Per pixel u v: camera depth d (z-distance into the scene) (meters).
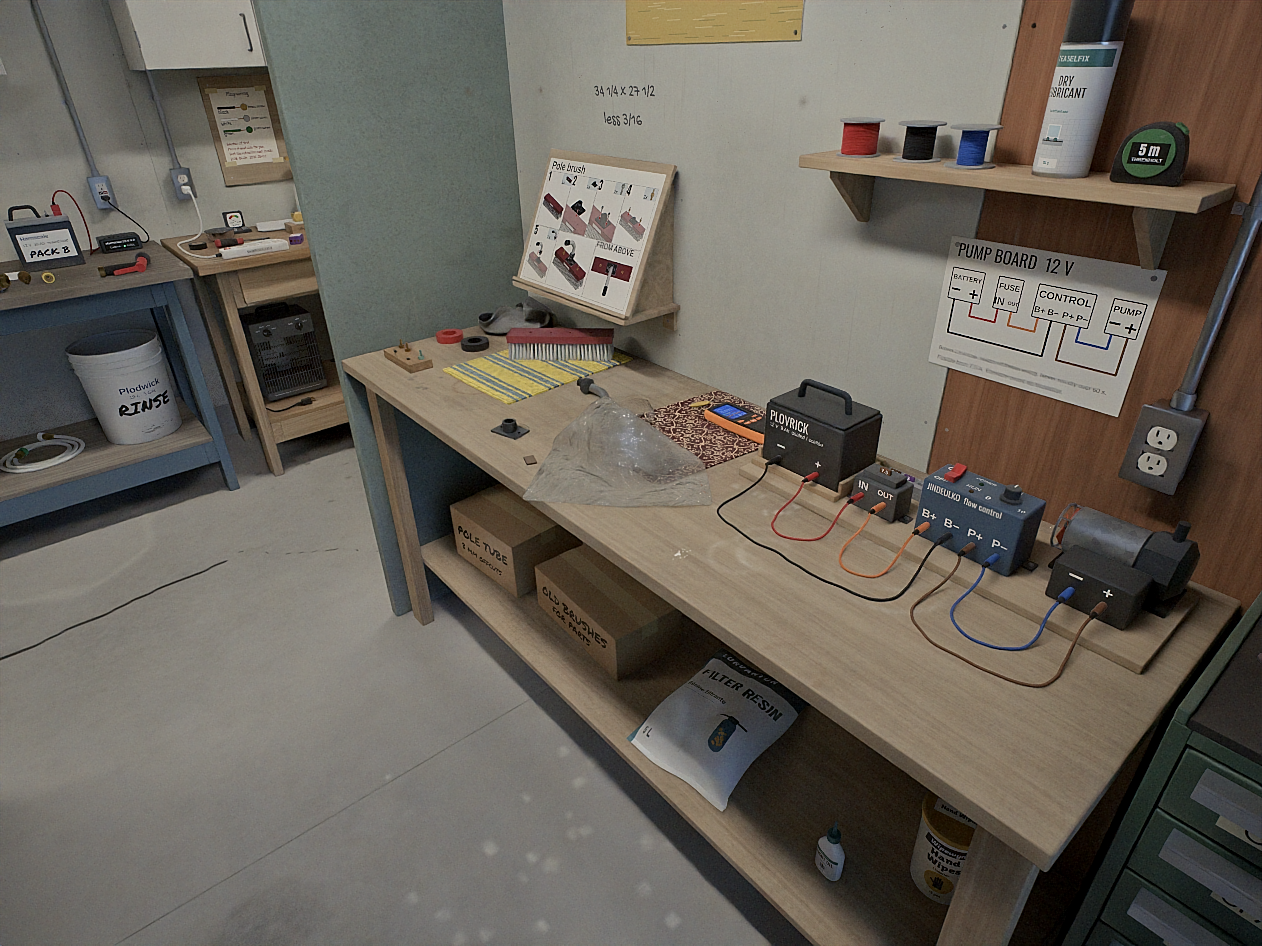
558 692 1.742
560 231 1.800
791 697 1.666
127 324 3.063
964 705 0.873
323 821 1.723
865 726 0.852
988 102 1.067
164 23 2.548
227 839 1.687
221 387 3.386
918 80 1.132
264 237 3.009
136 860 1.647
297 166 1.683
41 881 1.609
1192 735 0.715
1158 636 0.945
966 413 1.254
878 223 1.261
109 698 2.066
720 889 1.564
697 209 1.569
